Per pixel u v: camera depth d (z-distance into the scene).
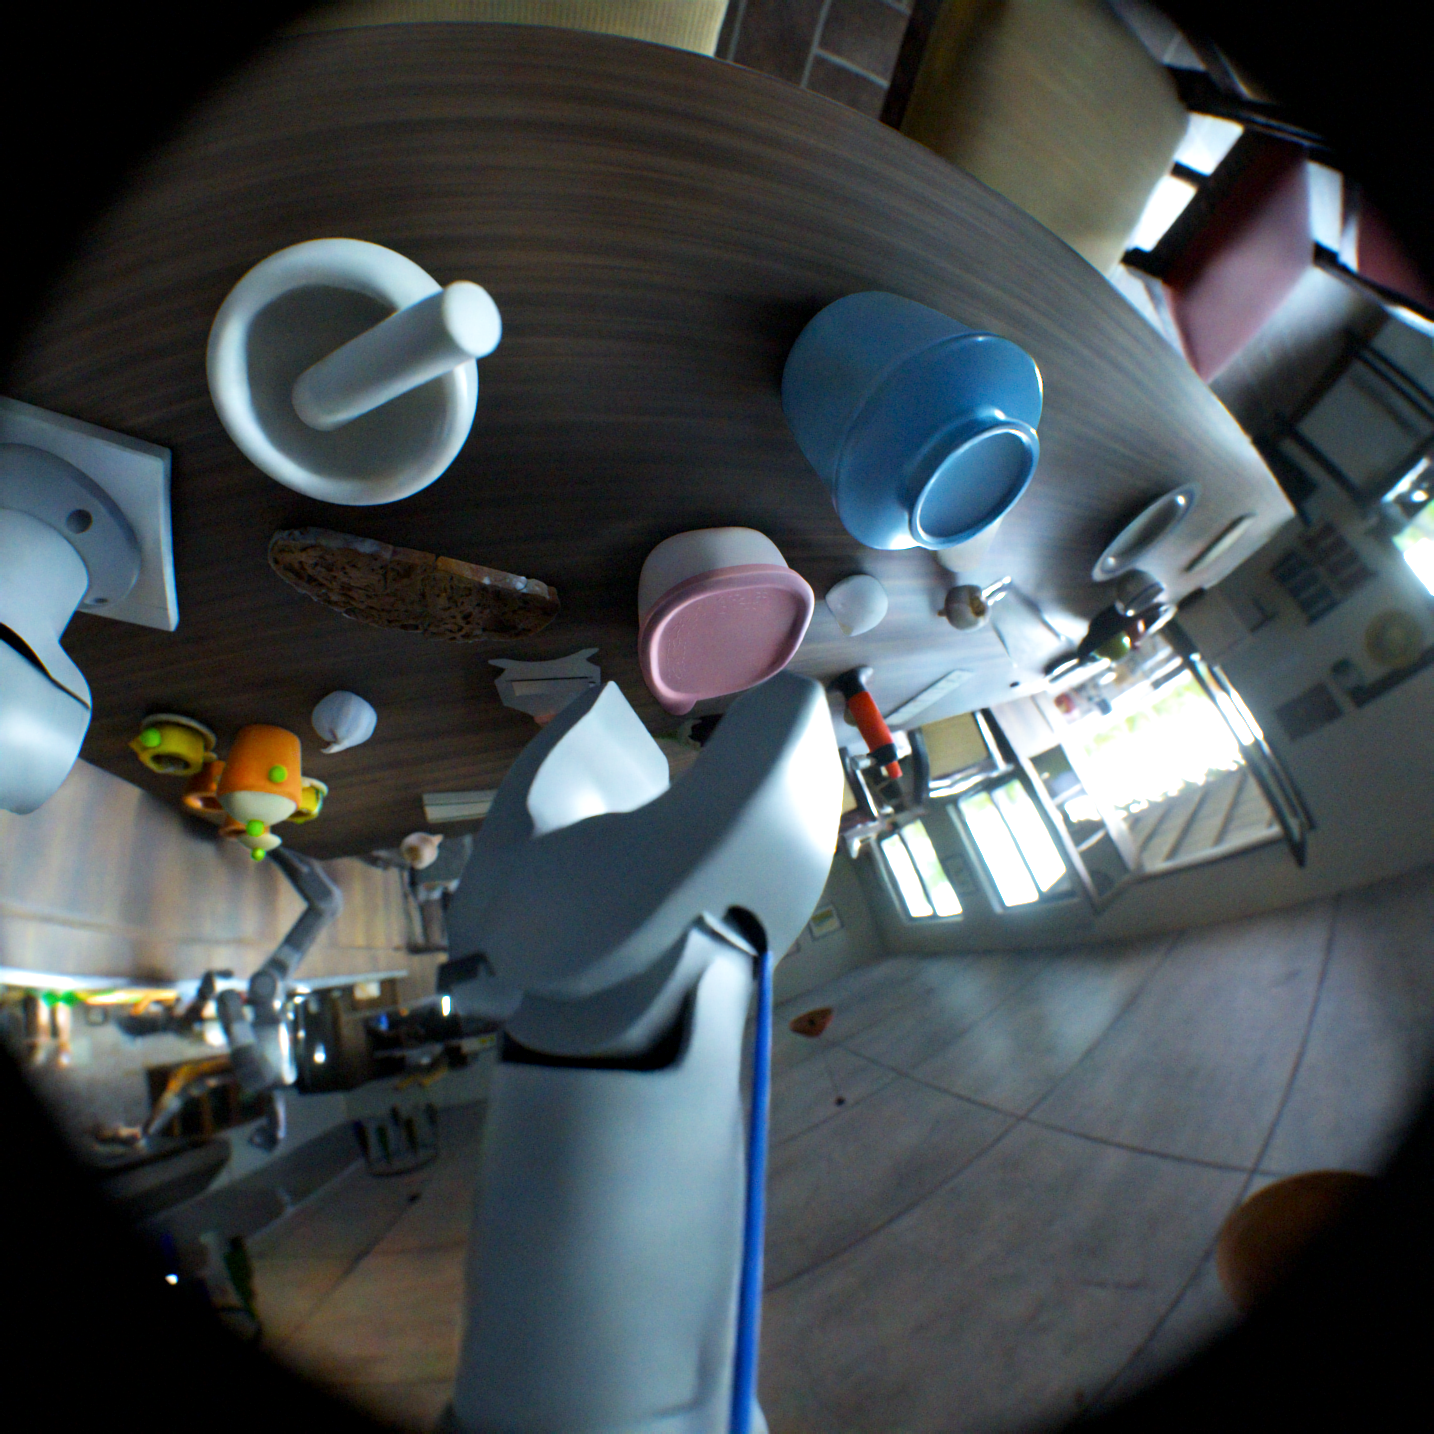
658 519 0.268
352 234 0.090
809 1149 2.098
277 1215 1.366
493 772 0.503
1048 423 0.283
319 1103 3.265
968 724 1.471
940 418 0.144
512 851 0.106
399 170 0.080
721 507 0.276
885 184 0.128
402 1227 1.562
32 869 0.415
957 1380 0.453
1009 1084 1.956
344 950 1.996
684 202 0.124
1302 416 1.327
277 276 0.066
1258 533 0.715
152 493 0.109
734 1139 0.074
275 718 0.279
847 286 0.170
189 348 0.085
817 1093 2.829
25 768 0.064
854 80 0.376
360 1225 1.500
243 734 0.260
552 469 0.213
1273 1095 0.771
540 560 0.263
